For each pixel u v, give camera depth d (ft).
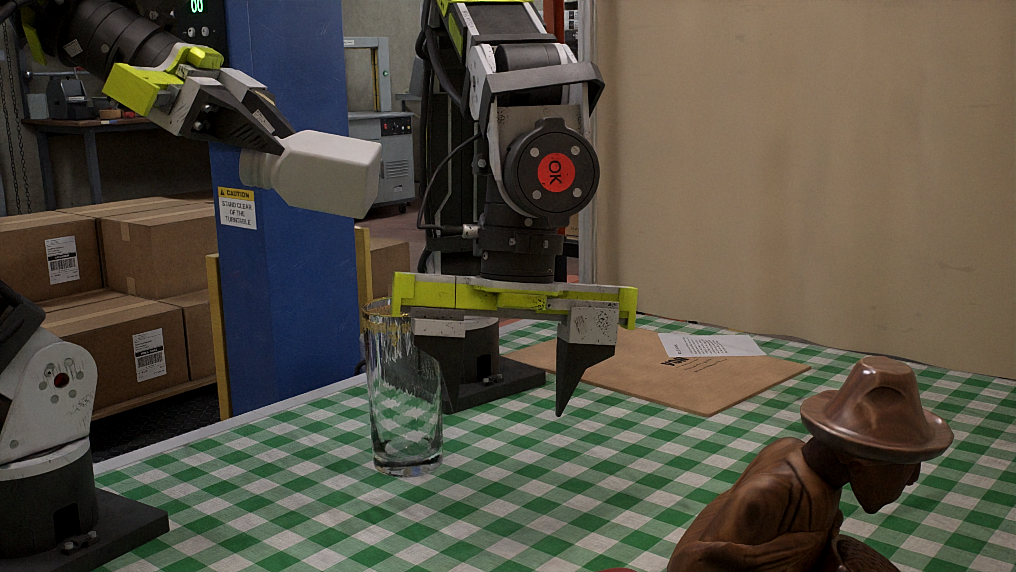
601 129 4.541
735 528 1.215
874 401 1.167
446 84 2.629
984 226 3.500
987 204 3.480
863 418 1.163
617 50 4.392
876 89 3.674
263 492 2.740
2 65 19.352
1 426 2.328
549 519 2.546
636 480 2.768
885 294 3.809
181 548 2.434
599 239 4.673
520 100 2.342
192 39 7.938
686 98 4.199
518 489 2.726
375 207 26.937
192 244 10.885
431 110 3.116
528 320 4.494
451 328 2.358
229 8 7.589
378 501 2.670
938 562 2.294
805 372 3.661
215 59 2.375
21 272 10.494
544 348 3.980
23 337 2.246
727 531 1.221
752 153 4.029
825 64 3.782
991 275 3.518
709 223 4.250
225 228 8.518
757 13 3.902
